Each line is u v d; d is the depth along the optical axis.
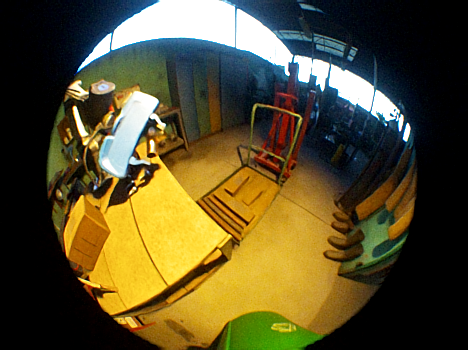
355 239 0.451
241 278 0.633
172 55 0.850
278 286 0.547
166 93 1.438
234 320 0.315
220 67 1.484
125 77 0.683
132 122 0.152
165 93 1.424
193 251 0.138
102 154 0.108
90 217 0.076
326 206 1.065
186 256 0.130
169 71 1.118
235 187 1.022
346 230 0.703
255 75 2.735
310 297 0.380
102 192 0.196
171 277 0.101
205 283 0.590
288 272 0.626
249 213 0.810
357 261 0.310
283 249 0.790
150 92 1.203
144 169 0.275
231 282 0.608
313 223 0.935
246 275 0.651
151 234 0.147
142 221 0.162
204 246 0.145
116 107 0.862
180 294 0.250
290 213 1.055
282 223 0.980
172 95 1.451
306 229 0.900
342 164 1.644
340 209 0.996
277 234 0.903
